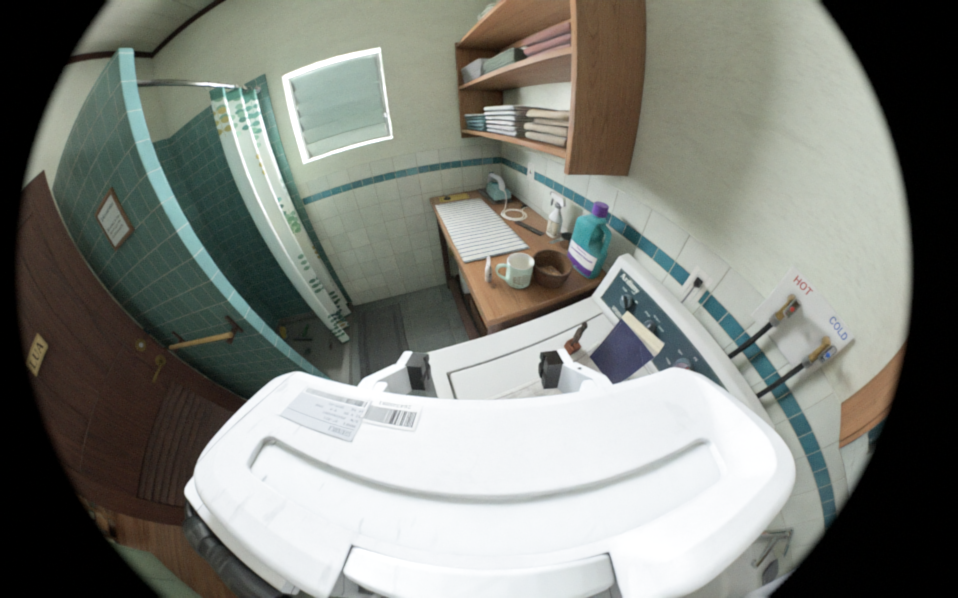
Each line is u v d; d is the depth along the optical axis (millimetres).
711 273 321
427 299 1883
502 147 1313
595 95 340
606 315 560
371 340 1561
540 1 294
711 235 307
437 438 50
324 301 1335
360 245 1499
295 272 979
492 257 872
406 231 1554
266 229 764
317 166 1038
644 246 547
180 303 342
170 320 341
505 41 683
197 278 345
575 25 217
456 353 519
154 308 273
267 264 1276
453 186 1436
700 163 280
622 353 350
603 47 251
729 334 264
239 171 544
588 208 772
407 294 1942
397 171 1248
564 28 265
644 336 303
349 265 1573
